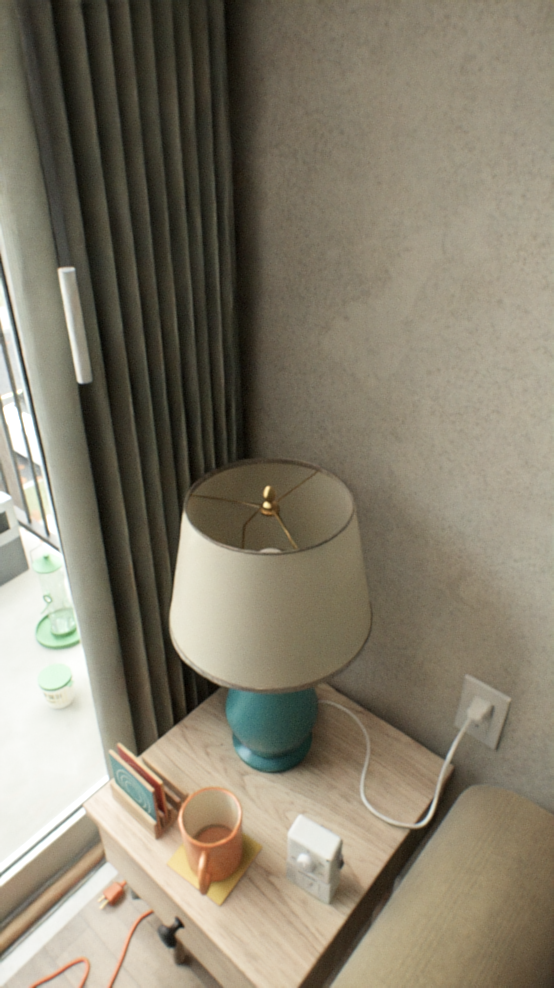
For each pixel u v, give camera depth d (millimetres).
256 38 771
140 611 1033
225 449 976
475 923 772
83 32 607
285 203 841
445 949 749
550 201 636
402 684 1082
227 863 863
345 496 867
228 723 1100
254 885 883
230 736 1079
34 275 685
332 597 782
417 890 823
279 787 1002
